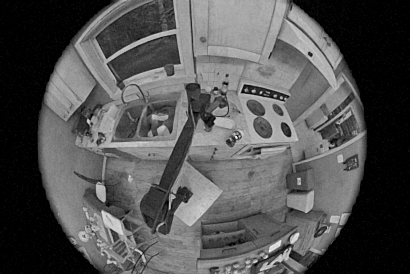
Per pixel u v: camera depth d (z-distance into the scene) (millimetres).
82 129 652
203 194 678
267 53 272
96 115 746
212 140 718
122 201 1231
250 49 287
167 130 924
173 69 694
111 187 1312
